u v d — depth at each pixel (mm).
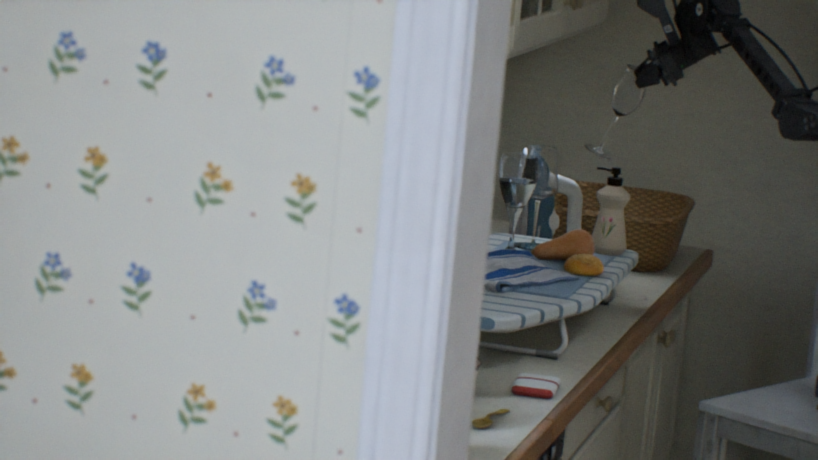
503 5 1956
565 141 5887
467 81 1880
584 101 5858
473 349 2021
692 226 5828
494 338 4399
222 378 1978
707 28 4566
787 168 5741
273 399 1968
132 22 1953
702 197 5810
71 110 1980
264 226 1947
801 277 5770
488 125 1962
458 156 1892
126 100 1965
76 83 1976
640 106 5820
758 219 5779
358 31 1899
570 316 4276
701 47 4569
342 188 1923
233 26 1929
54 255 2005
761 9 5701
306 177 1930
